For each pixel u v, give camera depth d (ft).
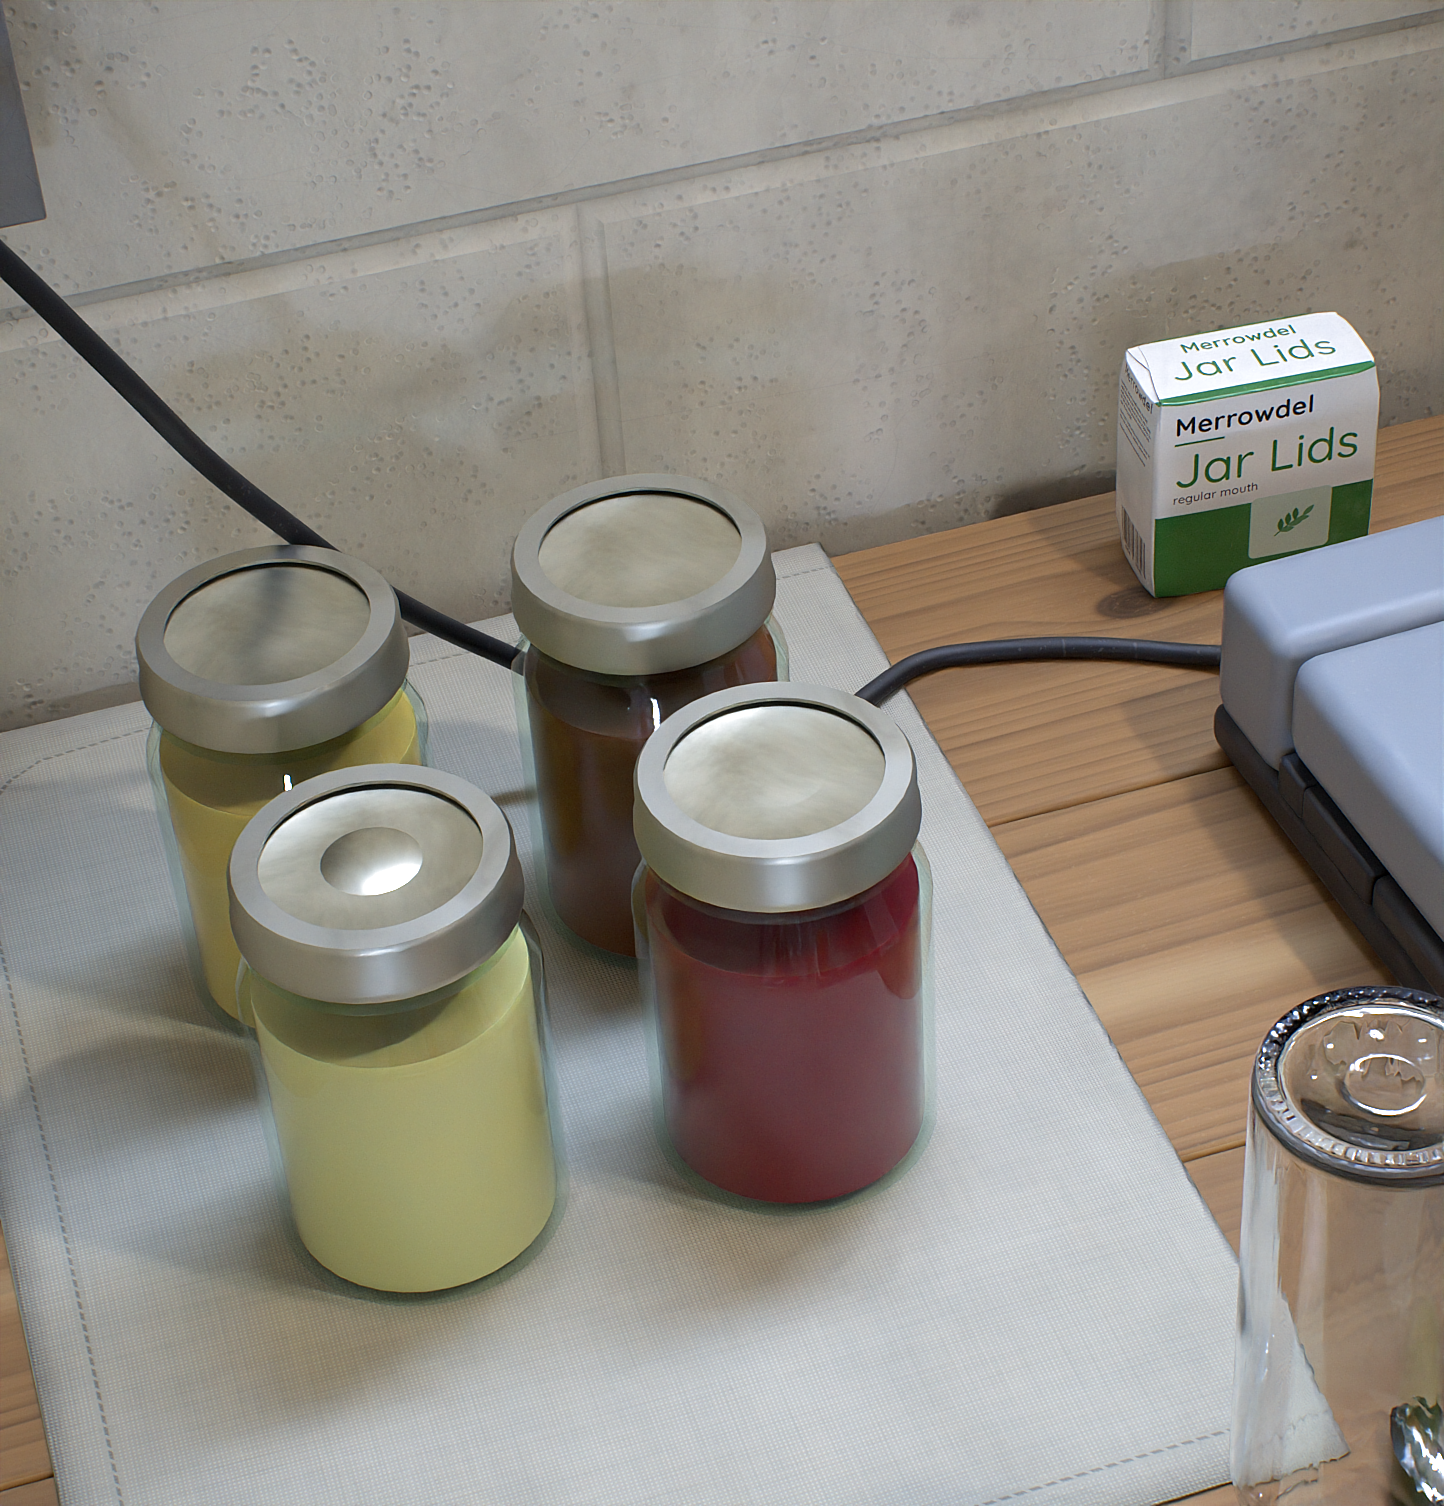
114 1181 3.094
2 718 3.656
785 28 3.436
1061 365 3.807
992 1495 2.765
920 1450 2.805
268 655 3.008
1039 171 3.639
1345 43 3.673
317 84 3.313
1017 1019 3.192
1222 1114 3.085
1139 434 3.589
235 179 3.348
